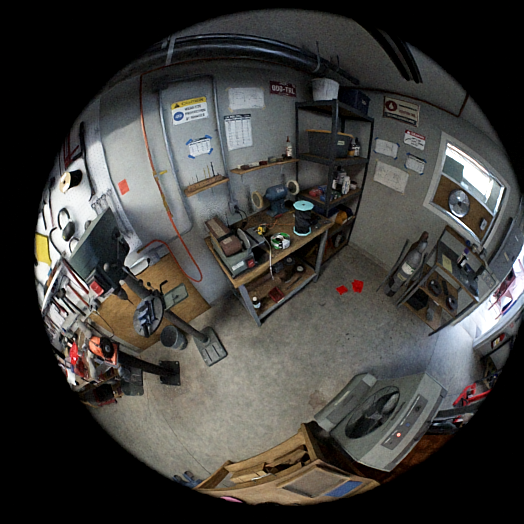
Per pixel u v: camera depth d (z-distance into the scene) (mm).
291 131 1090
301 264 1858
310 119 1102
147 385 843
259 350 1350
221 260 978
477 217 572
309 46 255
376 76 444
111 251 393
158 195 735
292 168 1371
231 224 1293
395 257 1762
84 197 279
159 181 690
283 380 1131
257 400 982
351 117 1171
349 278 1926
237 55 204
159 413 629
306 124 1120
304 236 1136
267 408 925
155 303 637
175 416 681
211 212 1100
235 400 965
